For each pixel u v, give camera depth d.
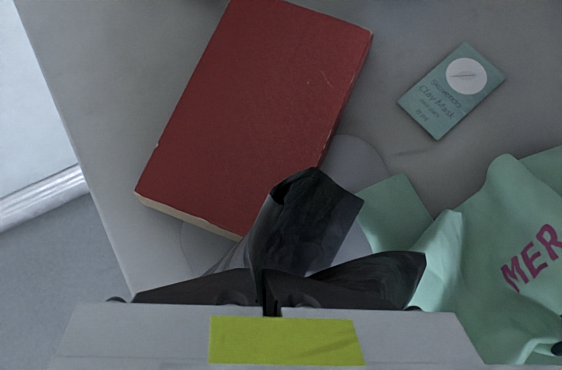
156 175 0.423
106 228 0.443
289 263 0.399
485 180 0.446
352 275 0.308
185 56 0.482
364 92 0.469
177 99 0.471
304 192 0.367
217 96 0.440
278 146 0.426
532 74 0.470
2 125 1.031
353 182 0.444
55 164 1.242
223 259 0.257
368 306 0.158
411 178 0.447
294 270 0.403
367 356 0.130
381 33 0.484
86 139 0.463
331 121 0.431
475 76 0.465
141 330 0.132
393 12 0.489
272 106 0.436
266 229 0.194
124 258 0.435
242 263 0.216
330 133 0.429
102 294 1.329
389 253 0.343
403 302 0.326
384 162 0.452
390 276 0.313
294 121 0.432
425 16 0.487
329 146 0.453
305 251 0.402
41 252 1.360
